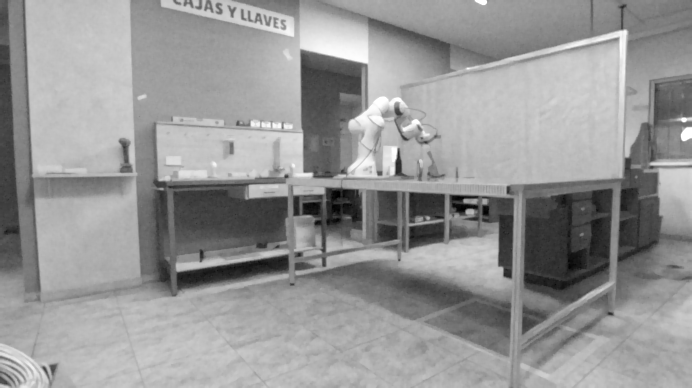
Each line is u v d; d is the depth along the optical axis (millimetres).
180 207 3141
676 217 4533
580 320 2180
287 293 2736
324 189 3430
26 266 2527
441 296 2642
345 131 9744
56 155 2550
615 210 2209
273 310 2401
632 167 3527
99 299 2604
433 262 3618
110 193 2763
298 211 3809
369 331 2077
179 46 3070
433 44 5013
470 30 4714
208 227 3294
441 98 3248
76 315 2307
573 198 2659
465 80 3056
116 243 2802
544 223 2802
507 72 2763
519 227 1425
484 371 1645
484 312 2333
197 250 3244
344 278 3108
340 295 2685
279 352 1840
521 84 2675
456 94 3120
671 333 1974
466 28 4646
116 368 1680
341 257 3862
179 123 3000
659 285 2799
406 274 3211
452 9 4088
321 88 6605
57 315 2304
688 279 2933
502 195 1432
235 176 2957
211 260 2949
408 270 3339
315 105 6546
